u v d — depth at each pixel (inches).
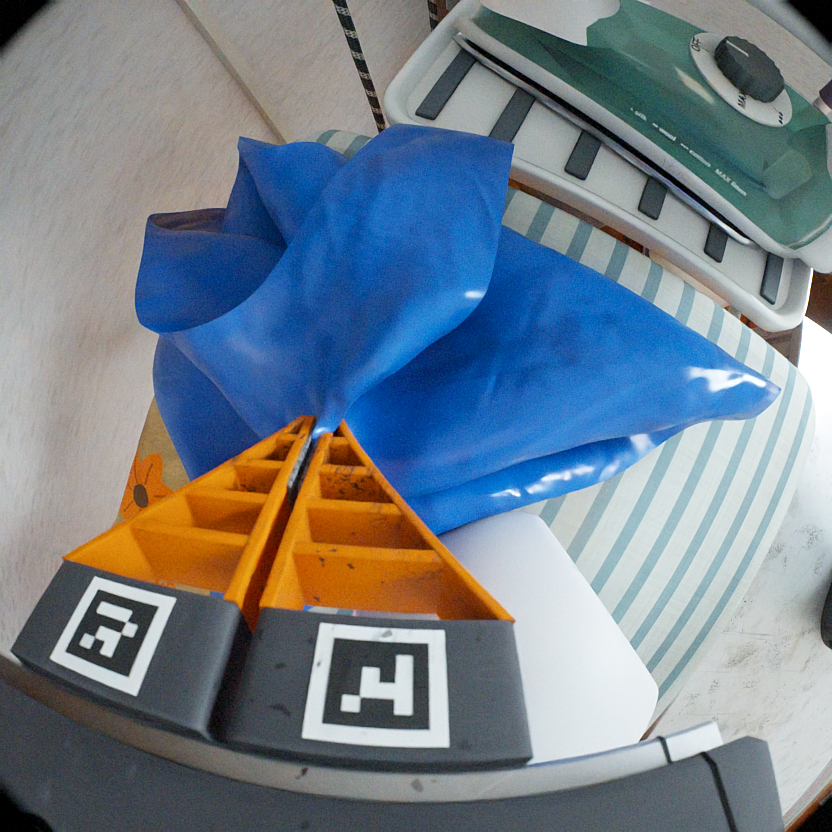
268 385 4.99
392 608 2.98
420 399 5.13
